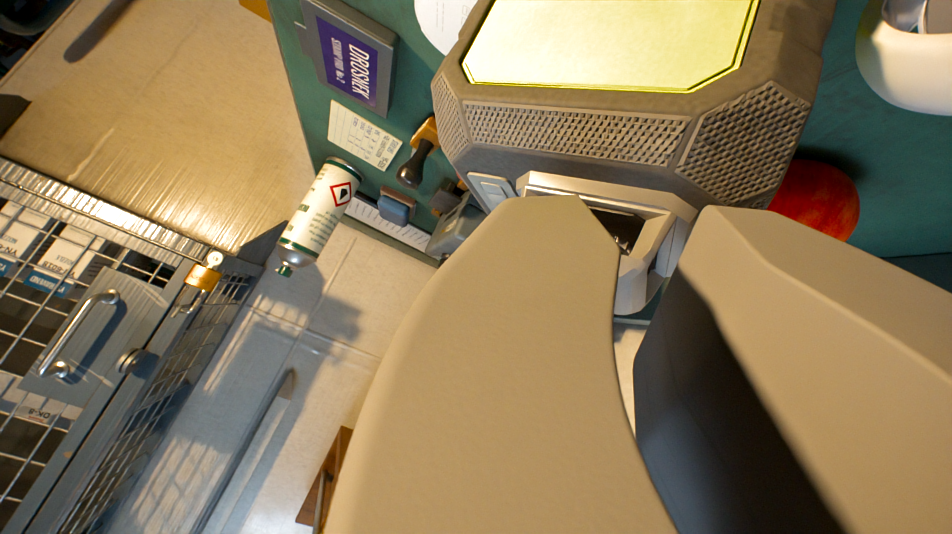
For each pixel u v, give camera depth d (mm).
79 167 863
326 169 608
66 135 863
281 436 927
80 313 543
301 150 1023
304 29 307
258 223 968
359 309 1021
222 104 974
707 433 72
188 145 938
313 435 950
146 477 835
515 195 150
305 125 539
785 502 56
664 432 86
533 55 119
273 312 954
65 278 585
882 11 120
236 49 1001
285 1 308
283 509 911
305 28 306
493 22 132
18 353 649
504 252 56
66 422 710
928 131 198
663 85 97
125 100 907
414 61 312
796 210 225
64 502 545
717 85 91
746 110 89
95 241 643
